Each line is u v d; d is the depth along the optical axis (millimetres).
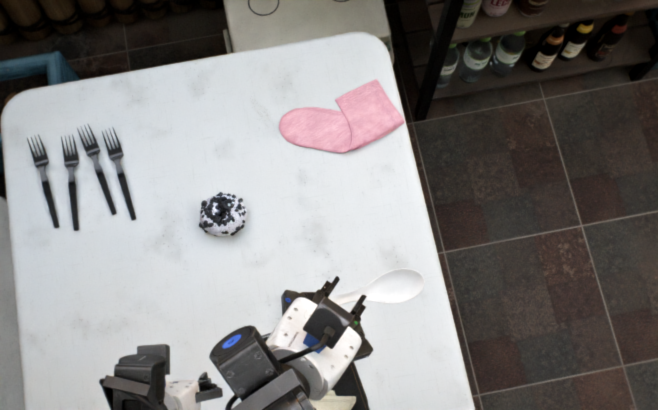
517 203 2046
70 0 2044
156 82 1340
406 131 1314
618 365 1929
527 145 2091
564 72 1997
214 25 2196
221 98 1331
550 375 1924
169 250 1258
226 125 1317
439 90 1985
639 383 1917
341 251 1256
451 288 1985
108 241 1263
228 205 1247
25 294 1239
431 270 1246
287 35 1786
